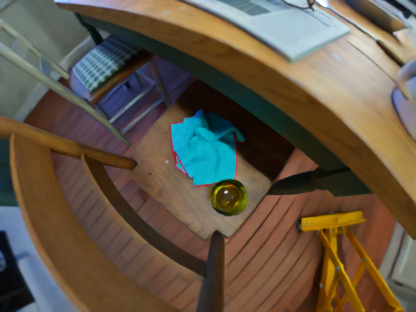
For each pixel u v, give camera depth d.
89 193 0.794
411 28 0.136
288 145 0.415
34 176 0.105
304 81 0.103
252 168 0.395
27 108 0.998
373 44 0.144
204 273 0.177
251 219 0.761
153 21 0.148
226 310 0.588
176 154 0.378
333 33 0.127
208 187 0.380
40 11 0.605
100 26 0.391
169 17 0.136
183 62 0.284
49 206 0.102
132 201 0.788
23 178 0.089
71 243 0.095
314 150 0.220
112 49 0.535
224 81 0.252
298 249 0.695
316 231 0.681
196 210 0.362
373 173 0.098
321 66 0.111
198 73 0.283
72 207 0.758
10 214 0.411
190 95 0.469
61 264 0.069
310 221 0.655
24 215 0.072
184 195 0.373
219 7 0.133
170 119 0.442
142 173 0.391
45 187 0.113
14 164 0.086
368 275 0.578
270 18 0.126
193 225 0.350
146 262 0.679
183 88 1.032
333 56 0.118
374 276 0.358
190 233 0.739
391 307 0.210
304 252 0.686
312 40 0.116
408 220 0.083
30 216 0.074
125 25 0.193
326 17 0.144
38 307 0.242
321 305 0.502
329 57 0.117
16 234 0.380
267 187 0.378
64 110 1.011
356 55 0.124
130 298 0.087
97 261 0.102
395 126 0.093
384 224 0.688
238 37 0.120
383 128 0.091
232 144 0.409
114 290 0.085
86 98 0.484
